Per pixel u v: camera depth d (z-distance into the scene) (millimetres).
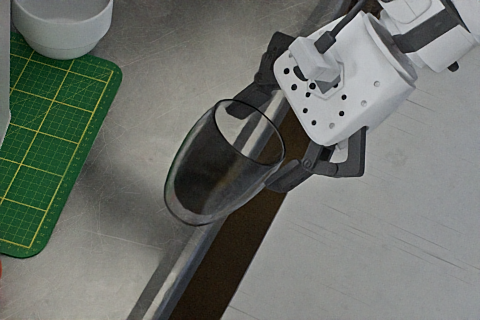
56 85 1288
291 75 976
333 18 1419
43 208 1182
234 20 1396
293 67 930
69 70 1305
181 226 1195
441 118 1420
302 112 962
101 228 1180
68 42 1257
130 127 1269
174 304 1180
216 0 1413
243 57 1359
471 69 1480
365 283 1252
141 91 1304
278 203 2334
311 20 1411
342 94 946
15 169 1208
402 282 1259
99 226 1181
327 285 1243
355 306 1231
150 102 1295
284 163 2401
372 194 1330
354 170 950
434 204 1334
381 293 1246
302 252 1266
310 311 1220
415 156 1375
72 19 1349
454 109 1432
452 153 1386
